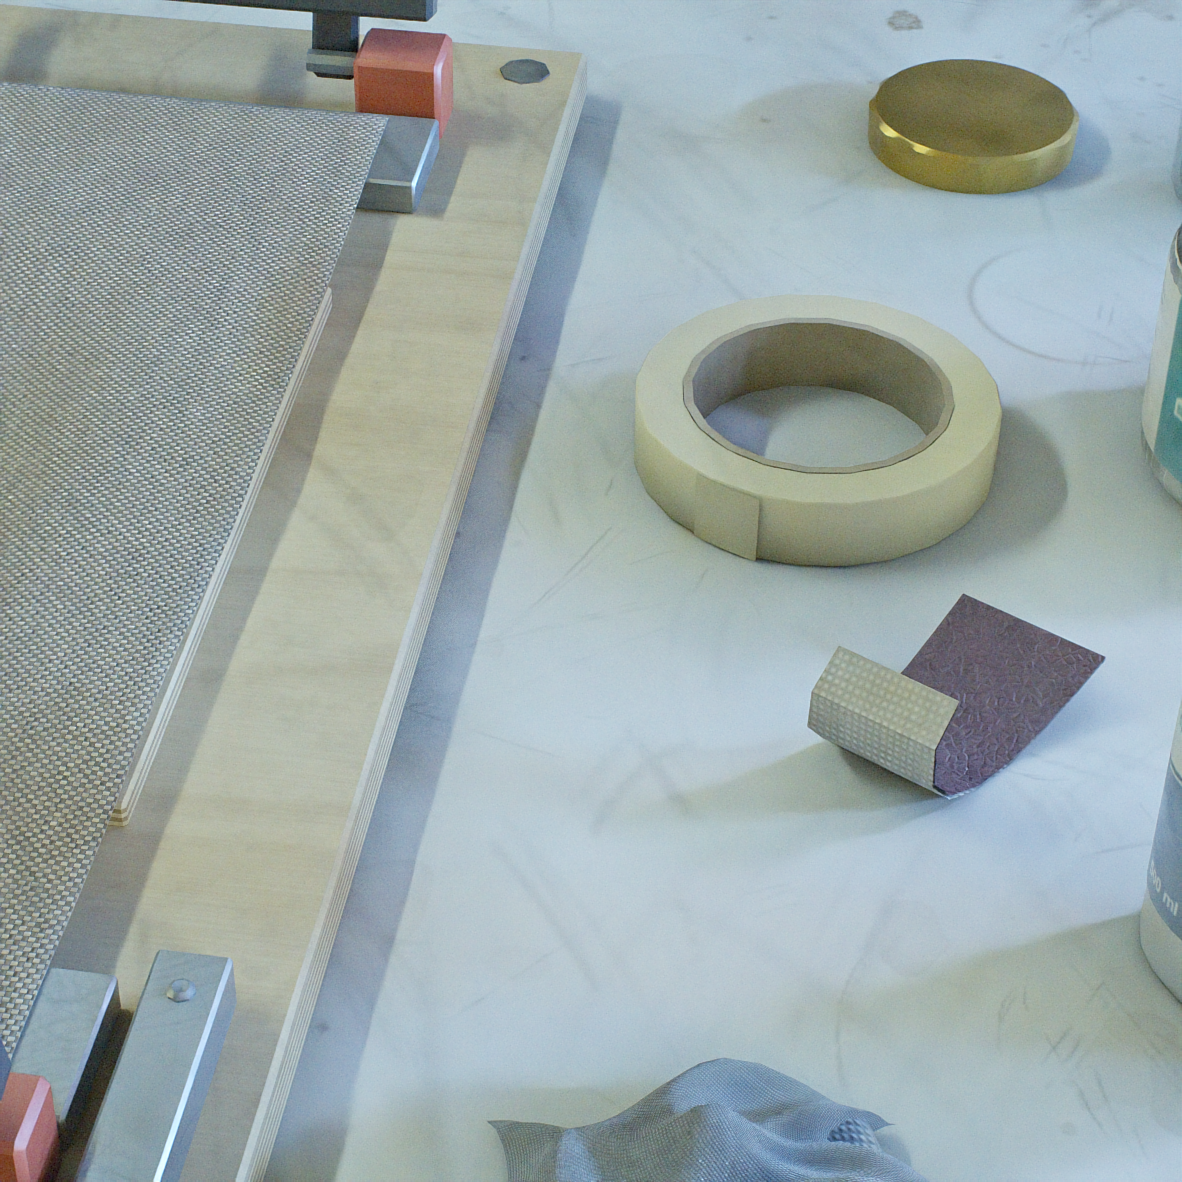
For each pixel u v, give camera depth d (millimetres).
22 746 707
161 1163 602
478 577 812
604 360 899
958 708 766
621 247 952
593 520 834
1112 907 713
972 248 955
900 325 875
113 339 851
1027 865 724
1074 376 896
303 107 986
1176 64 1057
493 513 836
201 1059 627
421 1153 648
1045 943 703
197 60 1011
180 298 867
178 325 855
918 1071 669
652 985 690
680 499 826
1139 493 849
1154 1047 676
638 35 1069
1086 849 729
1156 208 977
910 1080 667
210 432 812
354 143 942
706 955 698
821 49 1062
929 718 716
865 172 993
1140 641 795
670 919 707
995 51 1063
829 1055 673
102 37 1023
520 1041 675
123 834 702
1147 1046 677
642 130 1013
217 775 719
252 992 661
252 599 775
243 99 990
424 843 727
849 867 722
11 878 671
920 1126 656
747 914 709
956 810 740
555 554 821
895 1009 685
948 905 712
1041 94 1009
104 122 950
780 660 786
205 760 724
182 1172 620
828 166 995
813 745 758
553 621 797
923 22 1080
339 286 897
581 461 857
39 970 648
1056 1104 662
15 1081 600
